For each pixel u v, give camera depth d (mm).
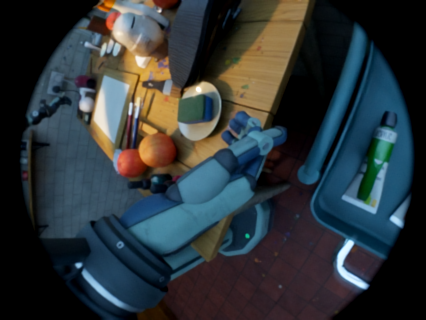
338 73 742
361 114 204
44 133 1022
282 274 1008
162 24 450
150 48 404
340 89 158
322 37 542
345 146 215
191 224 98
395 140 166
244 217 915
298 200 978
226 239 888
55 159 1138
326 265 863
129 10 388
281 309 991
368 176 183
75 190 1334
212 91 338
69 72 1000
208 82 365
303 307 911
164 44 429
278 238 1038
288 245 999
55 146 1109
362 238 176
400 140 175
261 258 1098
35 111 629
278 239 1038
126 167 438
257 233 868
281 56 270
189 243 102
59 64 928
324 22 461
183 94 413
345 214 212
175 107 430
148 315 1515
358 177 197
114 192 1626
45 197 1158
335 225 190
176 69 338
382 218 184
